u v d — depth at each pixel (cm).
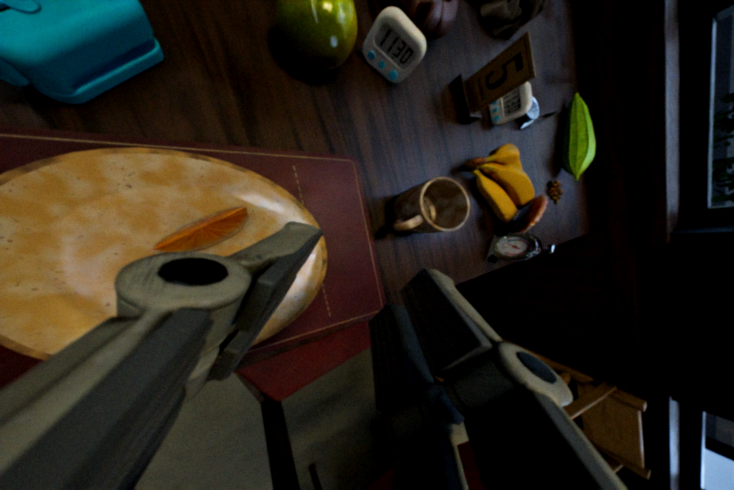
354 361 111.6
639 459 61.0
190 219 17.5
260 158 20.3
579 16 55.1
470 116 32.6
